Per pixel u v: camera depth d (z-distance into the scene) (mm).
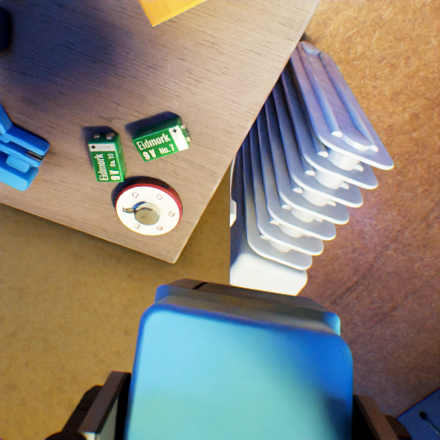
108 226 439
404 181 1326
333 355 124
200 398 126
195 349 131
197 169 388
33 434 295
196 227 527
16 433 292
